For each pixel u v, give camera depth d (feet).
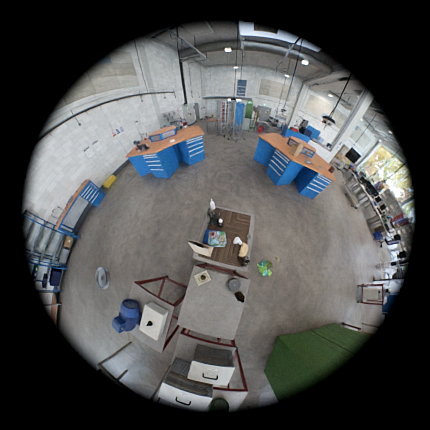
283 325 2.607
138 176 8.418
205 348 1.112
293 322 2.579
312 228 5.333
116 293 3.118
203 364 0.655
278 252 4.704
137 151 5.859
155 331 1.123
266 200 6.500
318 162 5.308
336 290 2.842
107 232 5.110
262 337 2.418
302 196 6.863
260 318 3.019
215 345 1.226
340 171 12.434
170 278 4.074
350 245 4.221
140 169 7.649
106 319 1.951
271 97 16.643
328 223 5.481
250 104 10.776
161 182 7.568
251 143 12.200
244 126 16.590
